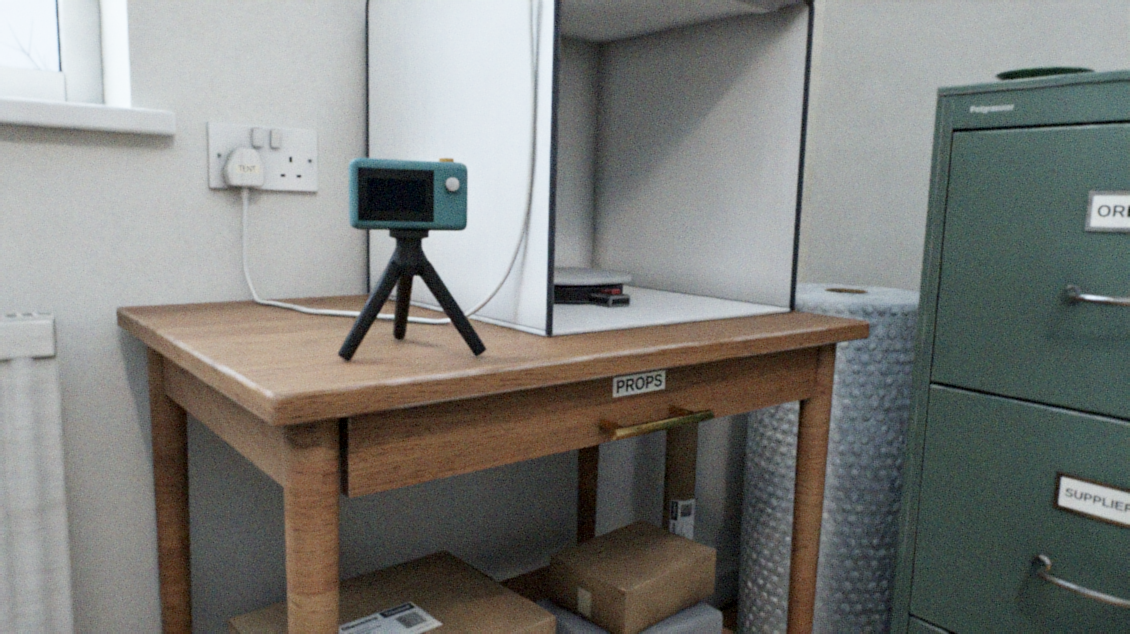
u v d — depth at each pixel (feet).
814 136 6.172
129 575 3.468
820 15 6.035
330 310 3.166
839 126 6.022
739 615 5.405
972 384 3.298
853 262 6.005
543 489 4.886
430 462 2.280
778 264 3.720
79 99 3.585
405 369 2.209
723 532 6.061
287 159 3.646
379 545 4.221
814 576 3.615
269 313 3.185
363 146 3.897
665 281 4.284
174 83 3.345
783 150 3.659
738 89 3.833
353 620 3.059
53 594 3.093
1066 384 3.028
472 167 3.106
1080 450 3.005
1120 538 2.922
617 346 2.668
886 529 4.767
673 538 3.985
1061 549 3.077
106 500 3.375
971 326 3.286
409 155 3.484
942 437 3.409
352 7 3.779
